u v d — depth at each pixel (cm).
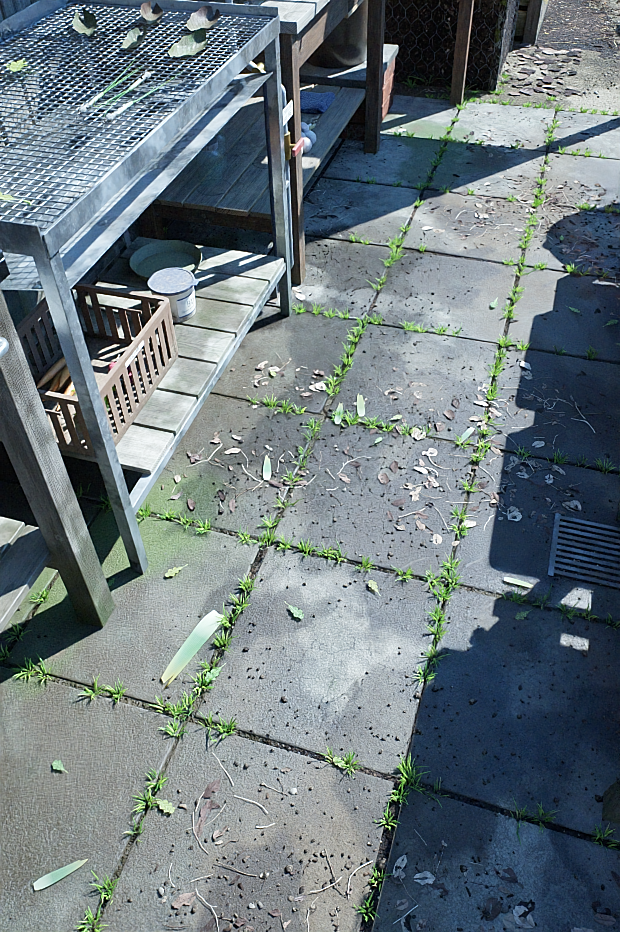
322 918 127.6
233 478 197.7
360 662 160.3
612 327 238.8
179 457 203.4
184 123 151.4
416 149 329.6
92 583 158.2
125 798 141.9
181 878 132.4
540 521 185.3
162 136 144.1
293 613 169.0
